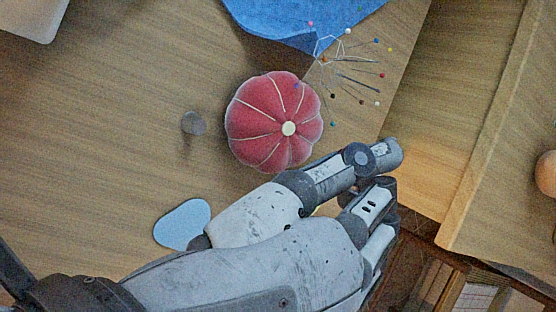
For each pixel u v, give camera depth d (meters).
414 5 0.426
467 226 0.397
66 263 0.329
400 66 0.440
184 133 0.349
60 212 0.316
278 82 0.335
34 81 0.279
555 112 0.430
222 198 0.384
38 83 0.281
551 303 1.237
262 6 0.345
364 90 0.426
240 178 0.387
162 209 0.359
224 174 0.378
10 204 0.293
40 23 0.201
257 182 0.397
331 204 0.448
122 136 0.324
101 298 0.098
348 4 0.384
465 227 0.396
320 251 0.133
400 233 1.379
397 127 0.506
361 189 0.190
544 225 0.495
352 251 0.141
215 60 0.343
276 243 0.131
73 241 0.327
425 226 1.729
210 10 0.329
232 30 0.343
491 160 0.386
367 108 0.435
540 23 0.372
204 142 0.360
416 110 0.488
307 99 0.345
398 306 1.810
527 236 0.476
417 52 0.509
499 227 0.431
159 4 0.308
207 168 0.368
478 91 0.423
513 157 0.406
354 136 0.437
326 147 0.424
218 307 0.116
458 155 0.425
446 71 0.465
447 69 0.465
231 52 0.348
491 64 0.417
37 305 0.091
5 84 0.269
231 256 0.125
